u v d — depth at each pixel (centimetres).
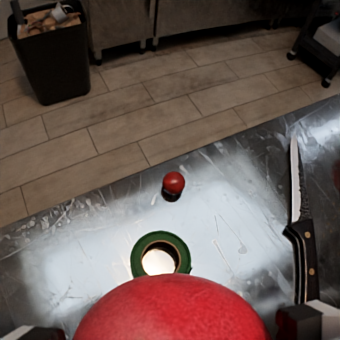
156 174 36.8
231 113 161.7
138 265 28.4
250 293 30.3
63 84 141.7
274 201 36.6
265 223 34.9
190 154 38.9
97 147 140.7
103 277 29.7
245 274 31.4
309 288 29.5
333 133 44.3
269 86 178.3
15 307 26.7
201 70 178.0
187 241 32.8
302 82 186.0
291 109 170.0
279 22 212.0
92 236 31.9
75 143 140.6
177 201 35.2
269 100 171.4
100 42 149.5
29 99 152.4
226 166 38.5
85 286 29.0
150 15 145.5
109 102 156.3
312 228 33.5
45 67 126.5
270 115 164.8
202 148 39.6
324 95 182.5
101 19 136.7
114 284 29.5
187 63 180.1
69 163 134.6
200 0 152.0
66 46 121.4
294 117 44.9
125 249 31.6
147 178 36.4
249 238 33.7
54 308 27.3
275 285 31.0
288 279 31.4
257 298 30.1
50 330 7.6
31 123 144.1
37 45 113.5
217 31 204.6
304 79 188.2
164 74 172.3
